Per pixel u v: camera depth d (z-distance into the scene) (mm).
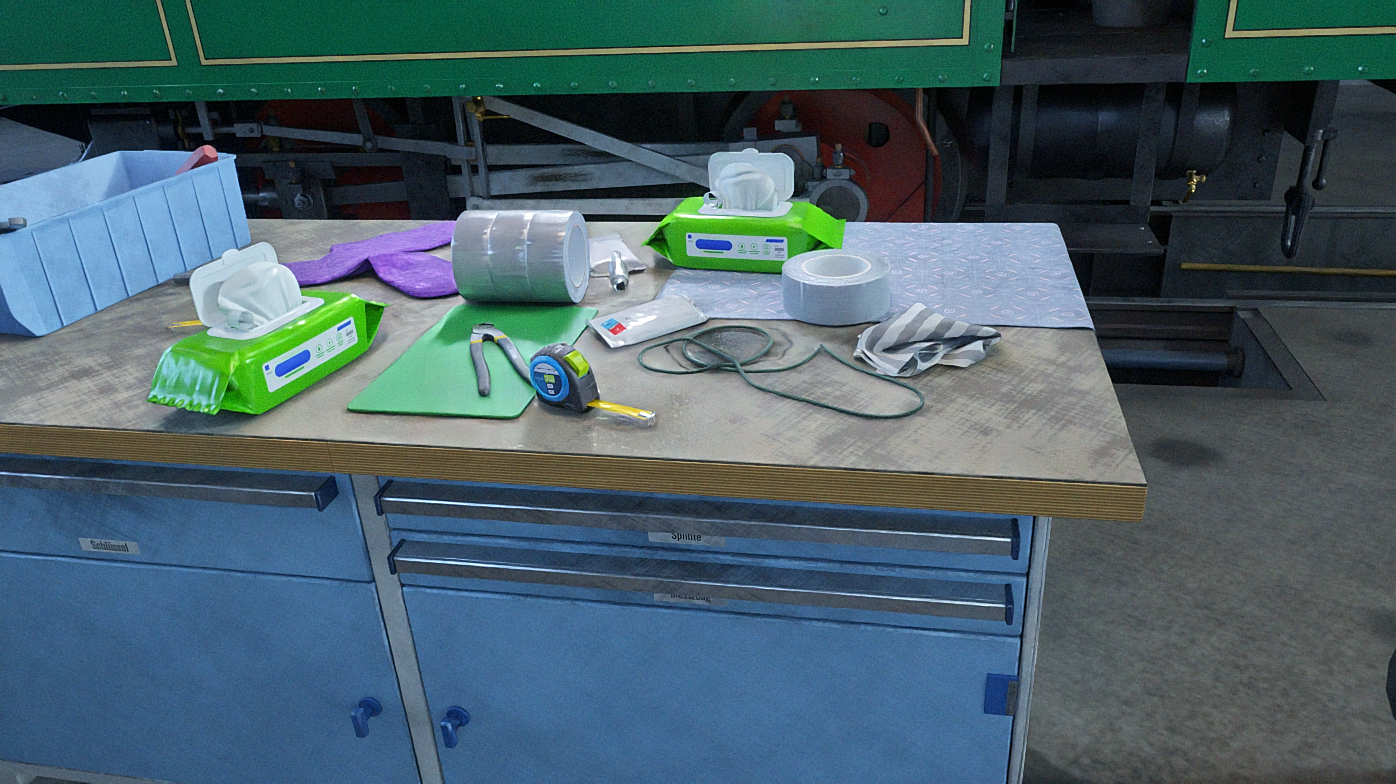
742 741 1161
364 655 1220
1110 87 2750
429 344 1226
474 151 3216
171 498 1171
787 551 1036
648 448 980
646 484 980
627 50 2635
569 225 1281
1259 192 3266
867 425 998
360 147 3422
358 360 1207
